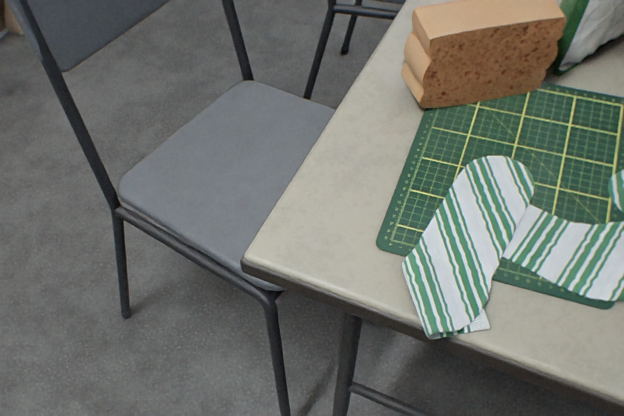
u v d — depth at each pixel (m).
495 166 0.661
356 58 1.957
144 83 1.947
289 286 0.619
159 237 1.053
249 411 1.321
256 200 1.024
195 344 1.418
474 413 1.290
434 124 0.705
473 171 0.659
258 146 1.102
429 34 0.640
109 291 1.514
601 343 0.544
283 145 1.097
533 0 0.664
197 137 1.135
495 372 1.339
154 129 1.827
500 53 0.670
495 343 0.550
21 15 0.842
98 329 1.455
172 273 1.533
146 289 1.511
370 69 0.768
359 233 0.627
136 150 1.782
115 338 1.439
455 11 0.657
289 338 1.413
